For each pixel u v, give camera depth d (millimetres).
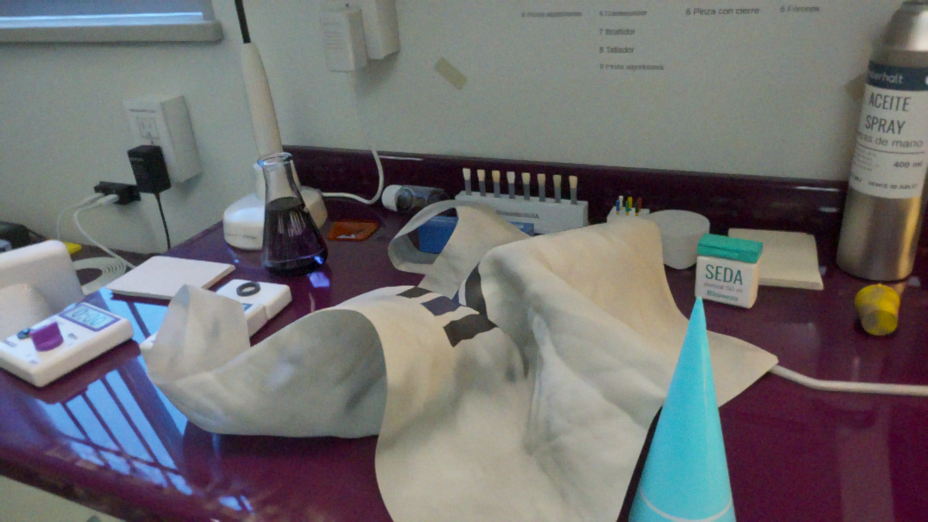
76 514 532
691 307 574
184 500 425
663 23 677
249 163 977
